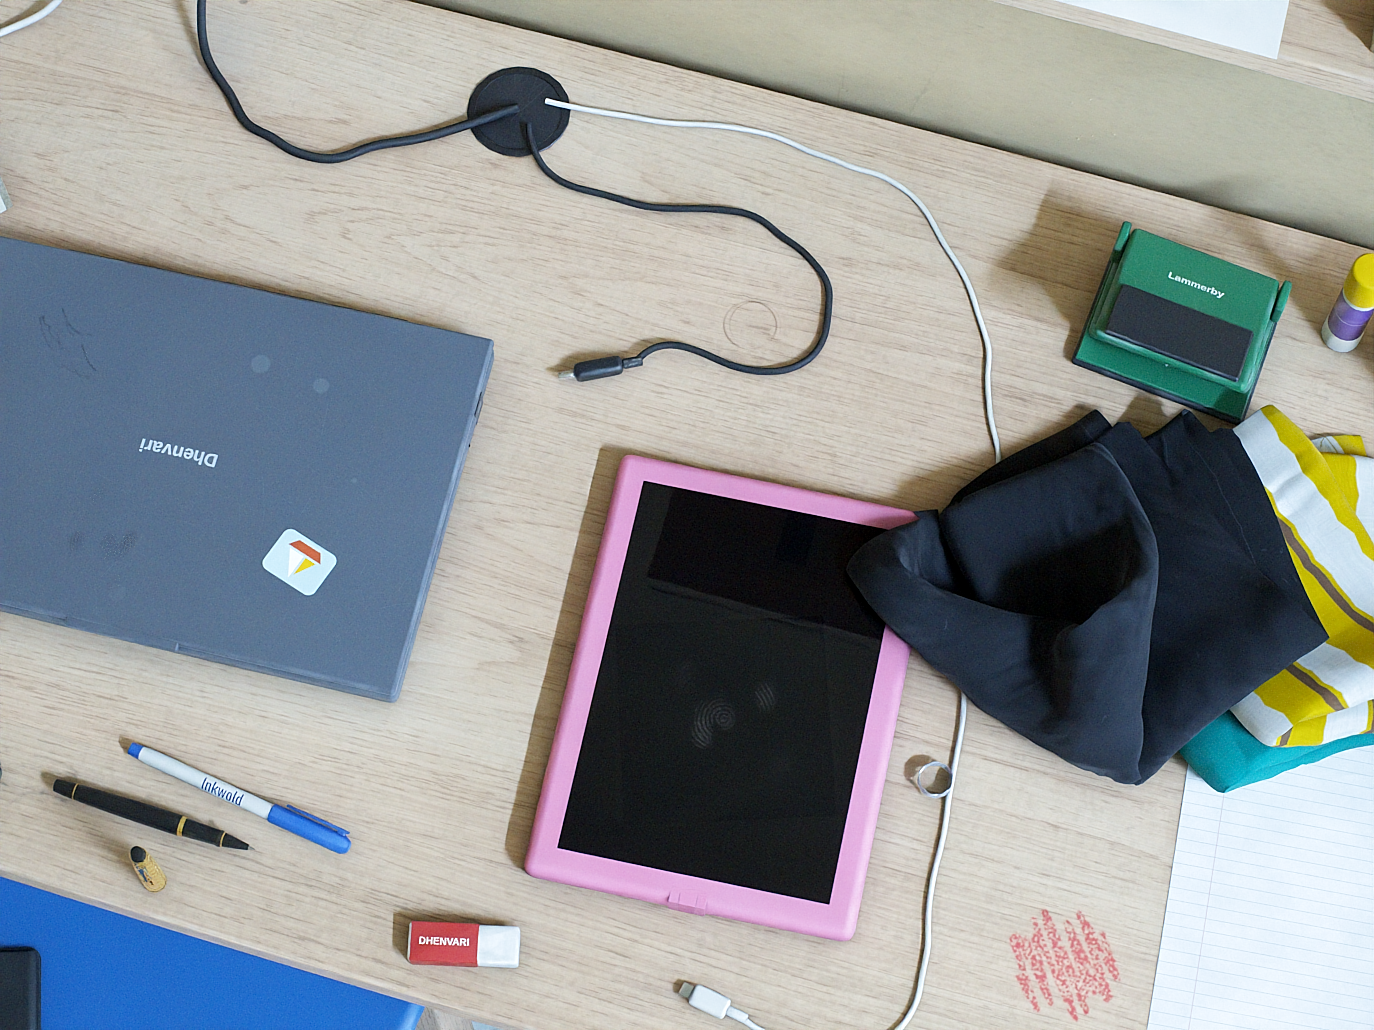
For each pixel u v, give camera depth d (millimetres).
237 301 1672
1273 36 1236
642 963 1548
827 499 1638
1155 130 1712
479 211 1725
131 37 1771
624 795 1567
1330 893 1567
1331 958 1553
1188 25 1237
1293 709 1549
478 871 1567
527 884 1565
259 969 1845
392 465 1633
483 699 1606
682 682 1593
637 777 1571
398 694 1594
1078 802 1587
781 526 1630
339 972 1544
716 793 1569
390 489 1627
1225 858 1575
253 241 1716
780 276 1711
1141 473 1637
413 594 1603
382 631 1594
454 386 1653
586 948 1551
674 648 1601
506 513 1650
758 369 1682
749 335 1696
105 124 1746
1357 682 1554
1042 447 1662
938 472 1663
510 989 1542
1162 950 1554
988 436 1673
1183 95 1666
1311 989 1546
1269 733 1548
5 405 1644
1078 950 1554
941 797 1587
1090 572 1612
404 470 1632
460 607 1627
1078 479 1628
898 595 1585
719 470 1662
